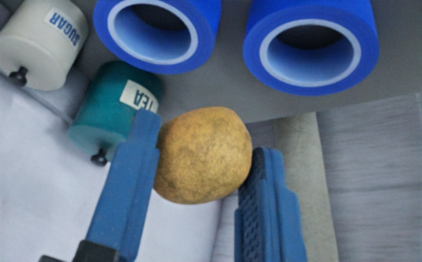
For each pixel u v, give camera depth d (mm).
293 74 330
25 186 418
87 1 383
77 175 480
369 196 542
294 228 121
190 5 288
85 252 93
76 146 450
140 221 109
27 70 368
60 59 360
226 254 645
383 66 334
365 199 543
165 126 163
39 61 352
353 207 549
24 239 398
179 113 517
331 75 311
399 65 326
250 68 329
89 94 431
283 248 112
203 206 679
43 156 447
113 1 309
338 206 567
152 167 128
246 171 147
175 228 604
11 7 427
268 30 285
